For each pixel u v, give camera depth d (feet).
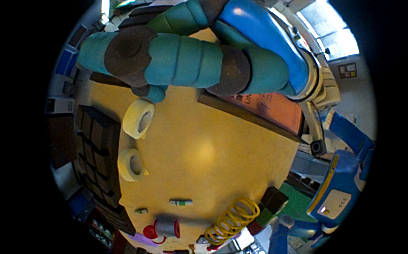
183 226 0.545
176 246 0.547
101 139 0.258
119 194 0.368
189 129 0.513
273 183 0.728
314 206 0.395
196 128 0.521
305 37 2.079
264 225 0.468
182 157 0.513
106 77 0.266
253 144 0.613
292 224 0.434
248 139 0.600
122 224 0.264
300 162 1.355
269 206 0.560
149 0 1.836
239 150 0.590
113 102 0.389
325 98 0.184
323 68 0.167
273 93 0.587
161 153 0.485
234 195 0.620
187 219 0.548
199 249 0.653
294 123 0.676
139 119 0.315
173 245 0.534
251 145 0.609
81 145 0.194
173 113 0.488
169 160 0.497
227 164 0.579
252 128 0.601
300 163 1.348
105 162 0.268
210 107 0.530
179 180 0.516
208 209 0.581
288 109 0.640
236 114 0.490
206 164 0.547
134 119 0.287
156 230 0.331
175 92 0.483
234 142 0.577
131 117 0.283
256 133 0.612
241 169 0.608
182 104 0.496
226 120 0.556
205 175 0.551
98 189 0.220
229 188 0.601
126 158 0.307
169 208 0.508
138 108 0.303
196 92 0.508
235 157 0.588
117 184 0.368
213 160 0.555
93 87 0.314
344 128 0.310
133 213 0.424
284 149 0.711
